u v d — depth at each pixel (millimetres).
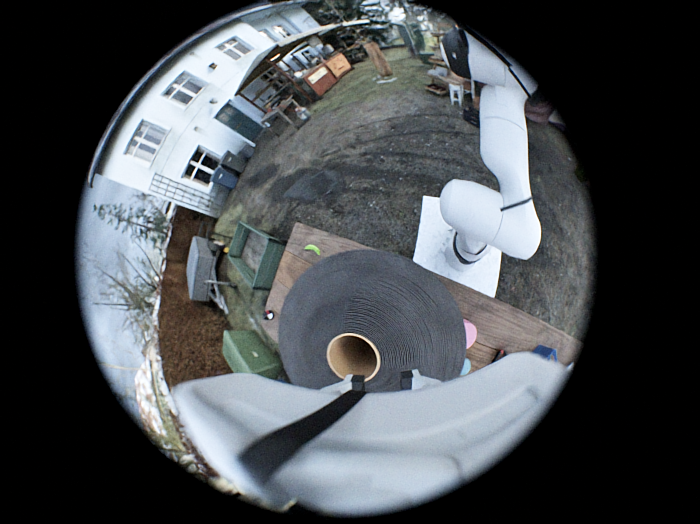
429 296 163
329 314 225
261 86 2863
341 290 223
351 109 2039
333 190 1797
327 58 2135
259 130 4051
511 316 282
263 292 2106
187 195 2995
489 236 188
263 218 2470
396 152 1466
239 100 2695
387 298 189
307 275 259
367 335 190
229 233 3258
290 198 2187
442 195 245
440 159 1194
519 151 82
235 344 1484
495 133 104
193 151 2536
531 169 526
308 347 232
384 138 1579
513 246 153
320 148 2129
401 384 84
